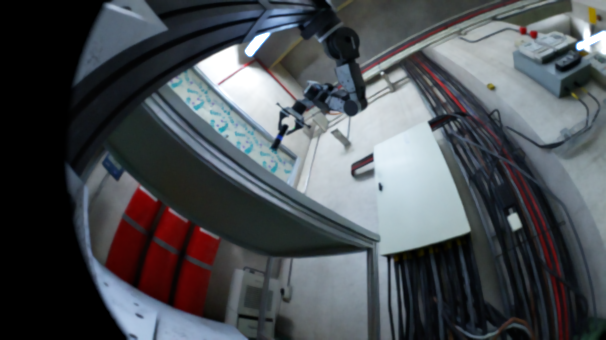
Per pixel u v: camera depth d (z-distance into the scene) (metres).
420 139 1.209
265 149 1.295
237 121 1.133
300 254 0.777
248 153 1.135
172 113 0.192
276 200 0.351
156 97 0.160
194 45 0.080
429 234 0.774
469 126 1.103
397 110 2.144
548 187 0.660
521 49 0.820
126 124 0.184
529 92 0.814
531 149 0.784
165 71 0.069
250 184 0.310
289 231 0.558
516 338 0.263
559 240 0.474
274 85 2.825
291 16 0.244
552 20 1.582
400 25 2.753
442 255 0.708
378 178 1.220
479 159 1.126
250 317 0.856
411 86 2.316
